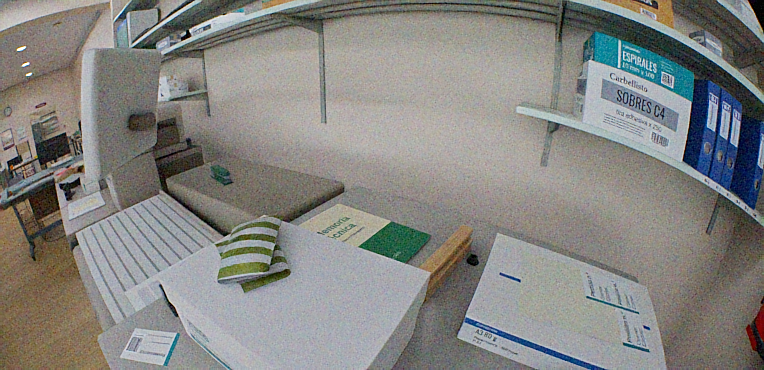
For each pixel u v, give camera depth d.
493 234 0.723
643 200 0.646
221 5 1.334
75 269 2.347
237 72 1.708
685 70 0.237
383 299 0.354
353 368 0.271
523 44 0.748
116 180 1.021
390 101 1.197
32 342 1.474
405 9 0.922
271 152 1.825
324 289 0.374
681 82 0.264
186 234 0.929
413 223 0.785
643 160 0.601
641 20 0.269
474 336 0.424
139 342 0.441
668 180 0.540
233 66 1.707
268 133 1.768
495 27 0.781
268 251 0.397
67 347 1.520
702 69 0.218
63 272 2.294
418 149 1.217
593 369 0.294
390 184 1.386
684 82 0.256
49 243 2.810
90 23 3.494
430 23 0.924
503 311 0.416
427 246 0.687
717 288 0.375
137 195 1.121
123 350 0.421
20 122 5.572
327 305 0.349
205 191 0.983
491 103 0.933
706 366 0.308
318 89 1.400
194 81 2.054
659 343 0.265
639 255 0.710
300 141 1.631
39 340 1.510
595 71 0.448
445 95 1.035
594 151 0.736
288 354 0.288
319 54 1.287
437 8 0.841
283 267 0.391
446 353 0.422
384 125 1.270
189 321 0.411
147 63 0.549
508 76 0.843
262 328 0.319
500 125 0.948
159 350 0.431
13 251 2.638
